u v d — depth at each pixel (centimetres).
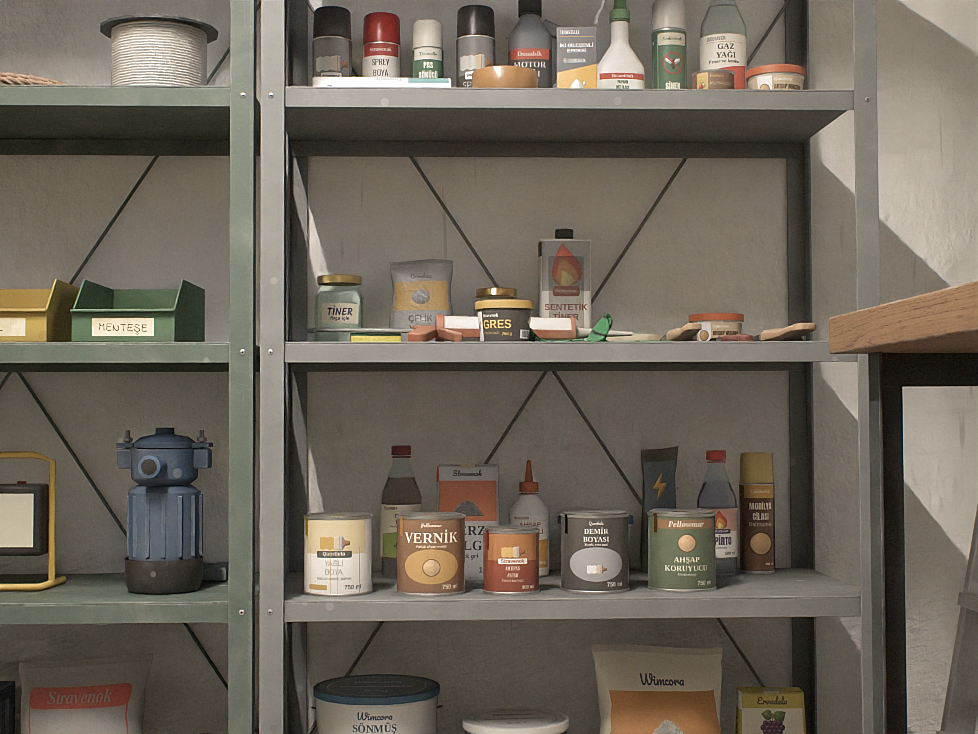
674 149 247.5
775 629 246.5
